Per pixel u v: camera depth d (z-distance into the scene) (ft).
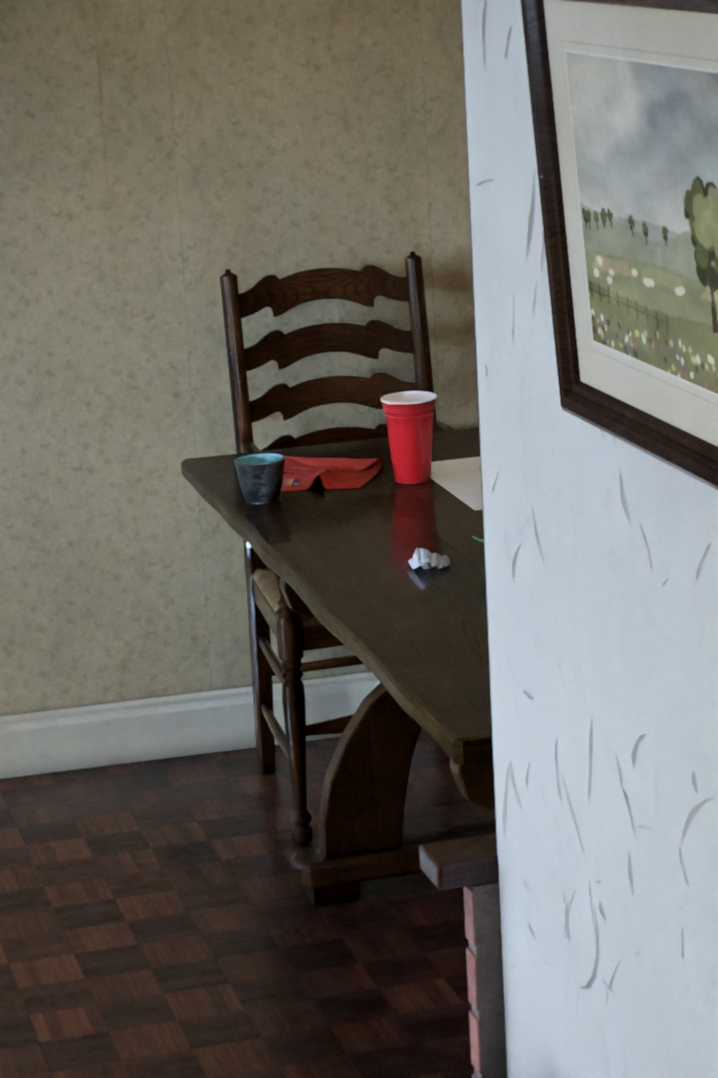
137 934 15.399
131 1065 13.679
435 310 18.238
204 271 17.806
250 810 17.362
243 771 18.132
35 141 17.349
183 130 17.556
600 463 6.922
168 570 18.227
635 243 6.338
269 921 15.487
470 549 13.754
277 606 16.738
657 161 6.100
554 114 6.733
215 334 17.923
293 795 16.634
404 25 17.733
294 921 15.467
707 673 6.356
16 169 17.363
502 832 8.171
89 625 18.188
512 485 7.675
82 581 18.105
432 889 15.840
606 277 6.579
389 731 15.582
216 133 17.611
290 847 16.657
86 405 17.831
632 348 6.490
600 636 7.080
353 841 15.683
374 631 12.359
